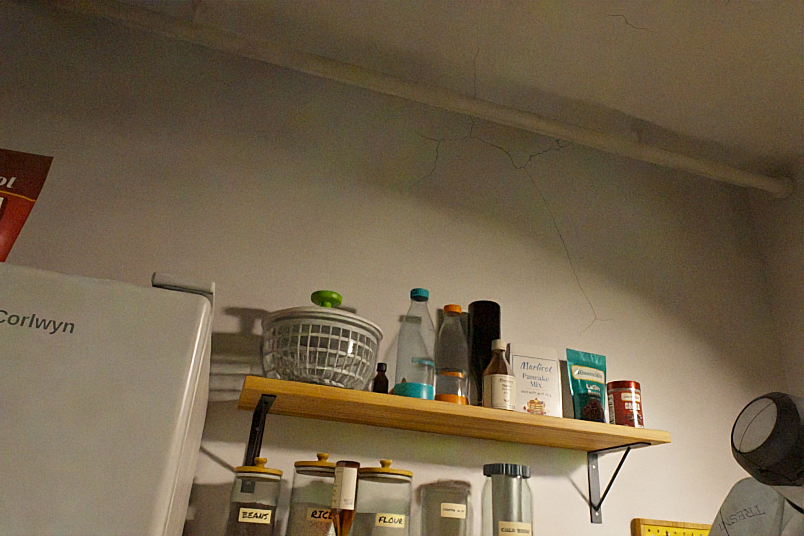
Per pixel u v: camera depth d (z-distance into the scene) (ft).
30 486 1.693
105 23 5.137
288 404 3.935
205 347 2.216
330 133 5.394
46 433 1.754
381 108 5.679
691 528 4.859
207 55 5.322
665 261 6.008
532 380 4.682
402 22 4.960
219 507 3.974
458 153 5.748
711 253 6.244
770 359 5.923
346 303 4.806
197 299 2.041
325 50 5.305
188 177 4.818
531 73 5.395
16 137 4.525
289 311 3.835
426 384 4.076
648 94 5.541
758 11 4.630
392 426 4.444
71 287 1.930
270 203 4.947
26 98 4.667
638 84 5.432
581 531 4.658
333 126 5.433
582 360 4.985
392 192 5.349
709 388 5.562
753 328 6.015
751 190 6.737
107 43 5.068
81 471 1.743
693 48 5.008
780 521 2.196
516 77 5.454
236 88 5.280
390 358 4.738
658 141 6.158
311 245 4.911
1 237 2.541
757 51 4.992
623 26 4.847
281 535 4.021
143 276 4.408
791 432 2.030
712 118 5.783
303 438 4.305
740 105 5.594
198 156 4.916
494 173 5.785
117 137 4.768
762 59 5.067
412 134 5.669
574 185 6.037
